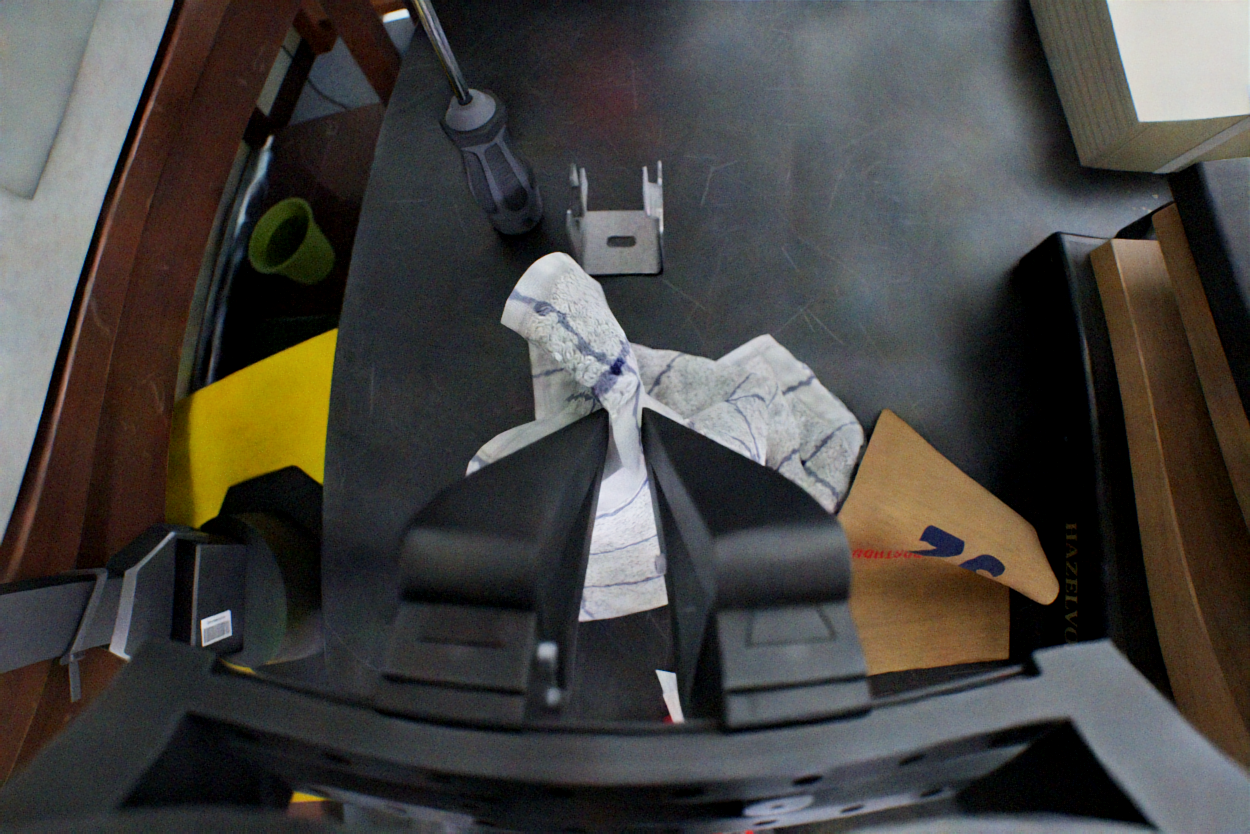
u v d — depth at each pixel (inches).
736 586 2.74
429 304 12.02
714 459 4.02
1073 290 9.13
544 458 4.08
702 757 2.14
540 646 2.88
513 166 9.89
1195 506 7.33
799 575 2.75
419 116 13.23
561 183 12.41
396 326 11.98
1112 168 11.63
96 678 11.00
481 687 2.43
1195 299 6.98
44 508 9.57
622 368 5.27
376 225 12.58
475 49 13.65
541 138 12.73
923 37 12.98
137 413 12.92
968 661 9.45
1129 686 2.10
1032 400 10.63
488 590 2.77
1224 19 10.46
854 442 9.57
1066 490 9.36
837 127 12.33
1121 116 10.45
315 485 16.85
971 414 10.70
